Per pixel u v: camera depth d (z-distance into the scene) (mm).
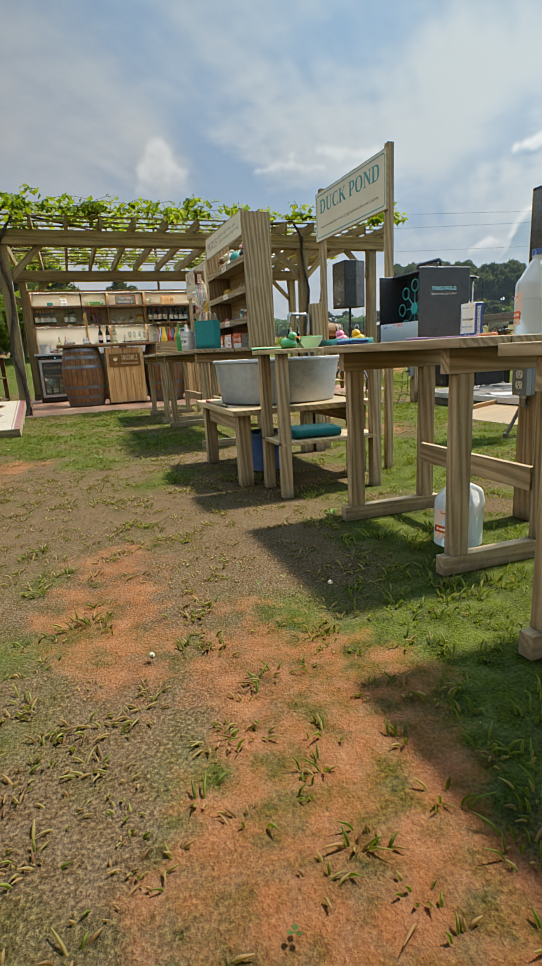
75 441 5078
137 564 1941
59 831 848
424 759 958
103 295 10789
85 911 714
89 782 944
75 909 726
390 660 1266
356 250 9172
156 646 1380
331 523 2230
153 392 7022
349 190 3251
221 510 2543
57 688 1222
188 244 8077
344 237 8862
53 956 669
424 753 972
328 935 677
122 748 1023
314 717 1067
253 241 4040
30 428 6315
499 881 734
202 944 674
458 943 661
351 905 713
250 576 1785
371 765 950
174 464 3736
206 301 5168
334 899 721
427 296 1926
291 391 3054
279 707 1118
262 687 1188
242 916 706
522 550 1799
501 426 4680
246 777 937
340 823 837
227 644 1372
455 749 978
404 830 819
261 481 3108
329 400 3194
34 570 1933
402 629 1402
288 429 2642
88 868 783
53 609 1618
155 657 1329
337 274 6860
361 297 6867
